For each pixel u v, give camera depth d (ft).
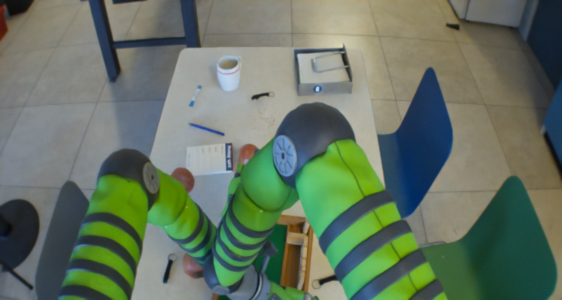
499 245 4.090
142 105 8.493
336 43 9.786
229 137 4.509
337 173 1.510
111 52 8.619
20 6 11.353
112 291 1.583
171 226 2.426
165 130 4.579
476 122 8.210
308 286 3.341
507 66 9.495
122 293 1.632
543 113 8.454
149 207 2.083
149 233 3.768
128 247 1.757
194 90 4.984
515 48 10.039
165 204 2.241
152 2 11.177
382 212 1.454
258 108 4.782
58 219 3.638
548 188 7.118
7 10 11.345
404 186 5.258
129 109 8.426
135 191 1.930
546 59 9.289
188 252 2.669
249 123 4.636
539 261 3.435
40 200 6.960
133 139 7.898
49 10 11.421
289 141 1.593
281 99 4.874
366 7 10.877
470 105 8.531
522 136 7.980
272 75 5.143
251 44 9.747
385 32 10.137
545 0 9.011
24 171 7.385
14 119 8.338
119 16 10.799
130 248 1.767
